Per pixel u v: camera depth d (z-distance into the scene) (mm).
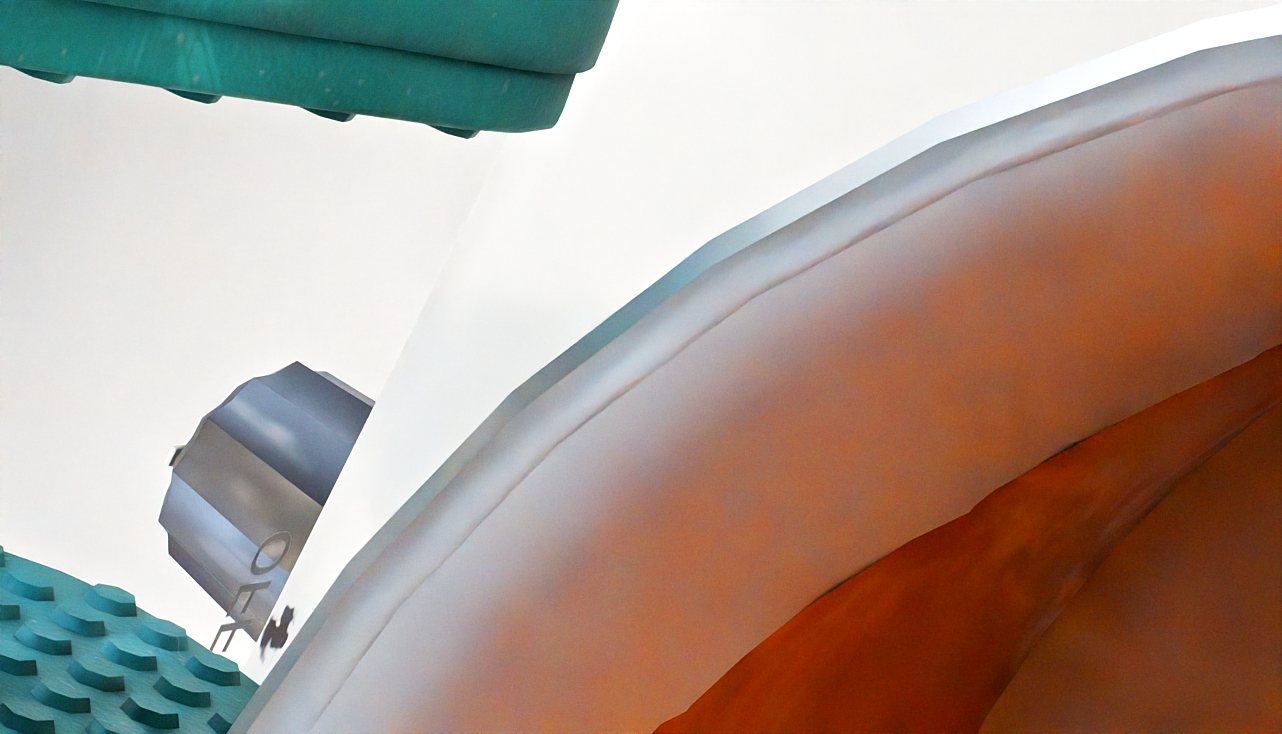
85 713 178
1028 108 128
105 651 187
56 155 427
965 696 197
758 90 300
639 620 155
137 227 421
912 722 193
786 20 299
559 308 311
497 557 144
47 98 427
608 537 145
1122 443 181
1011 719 202
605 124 308
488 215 317
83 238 425
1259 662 195
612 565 146
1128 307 152
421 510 142
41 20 141
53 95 427
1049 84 128
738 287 135
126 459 423
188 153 417
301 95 153
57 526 429
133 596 196
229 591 351
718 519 150
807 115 298
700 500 147
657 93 305
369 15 153
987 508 176
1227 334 171
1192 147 129
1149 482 191
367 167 404
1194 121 127
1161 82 126
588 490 143
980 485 172
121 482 424
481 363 315
